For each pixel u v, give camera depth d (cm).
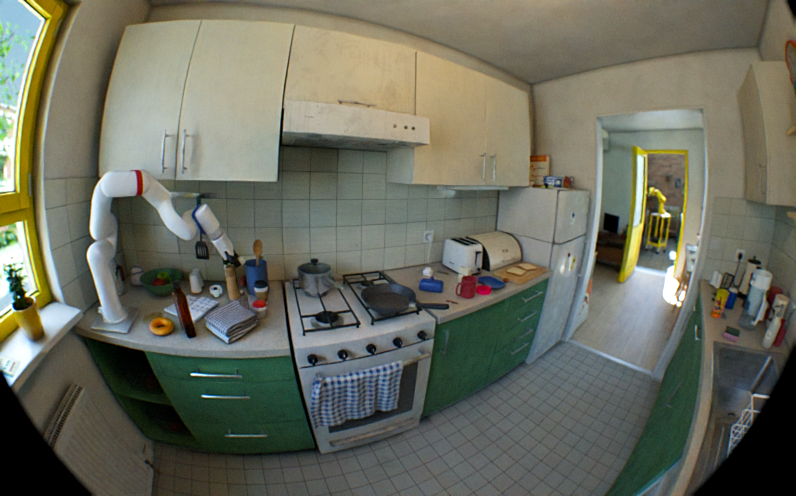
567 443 62.0
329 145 116.3
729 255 47.2
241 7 102.7
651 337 119.5
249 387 62.1
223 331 61.3
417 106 118.7
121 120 58.4
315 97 97.0
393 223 151.2
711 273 58.7
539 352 146.7
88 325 31.7
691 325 55.5
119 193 47.7
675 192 403.0
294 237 125.0
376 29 140.6
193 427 46.8
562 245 141.1
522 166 158.4
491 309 114.1
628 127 285.1
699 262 70.4
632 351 115.9
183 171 71.4
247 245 113.6
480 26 132.2
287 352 67.7
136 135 62.9
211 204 104.7
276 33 87.0
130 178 50.8
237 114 83.3
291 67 91.5
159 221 90.6
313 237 129.6
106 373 31.9
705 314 38.4
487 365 119.4
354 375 72.7
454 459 72.9
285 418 67.3
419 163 120.5
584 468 38.8
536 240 156.7
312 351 72.0
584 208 156.8
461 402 118.8
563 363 136.5
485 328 113.6
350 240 139.2
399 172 132.4
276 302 97.5
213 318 65.3
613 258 298.2
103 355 35.7
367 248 144.0
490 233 177.7
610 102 142.2
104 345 39.3
